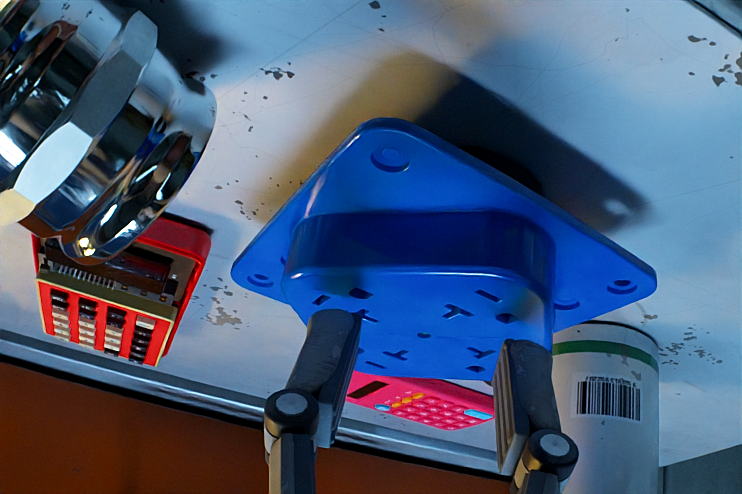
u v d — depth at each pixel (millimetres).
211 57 153
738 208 189
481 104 165
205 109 141
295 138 186
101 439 450
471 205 164
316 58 153
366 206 169
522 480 139
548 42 141
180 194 219
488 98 163
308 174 203
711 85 143
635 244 219
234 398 471
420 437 522
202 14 138
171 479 465
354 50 150
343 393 150
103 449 449
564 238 173
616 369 269
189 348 370
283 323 320
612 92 153
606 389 265
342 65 156
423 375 230
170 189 136
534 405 146
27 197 114
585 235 170
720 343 283
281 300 230
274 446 129
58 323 288
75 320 289
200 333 345
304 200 169
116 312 270
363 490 526
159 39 146
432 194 161
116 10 115
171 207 227
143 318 276
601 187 192
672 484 564
